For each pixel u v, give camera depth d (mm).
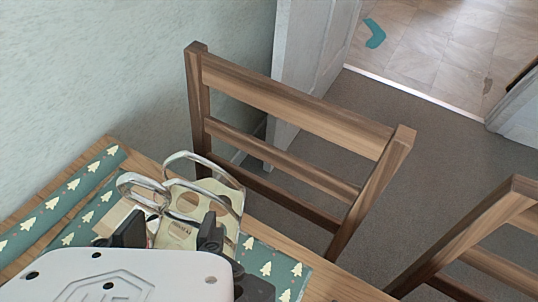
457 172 1560
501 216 445
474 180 1536
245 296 161
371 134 485
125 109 702
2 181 519
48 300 124
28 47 462
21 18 441
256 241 530
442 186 1506
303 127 545
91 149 626
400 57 2095
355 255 1288
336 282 498
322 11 1144
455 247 527
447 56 2136
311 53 1261
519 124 1642
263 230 543
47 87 515
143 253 157
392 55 2104
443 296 1205
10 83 463
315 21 1124
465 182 1526
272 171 1509
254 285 170
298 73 1224
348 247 1307
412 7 2508
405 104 1829
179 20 727
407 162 1581
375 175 518
